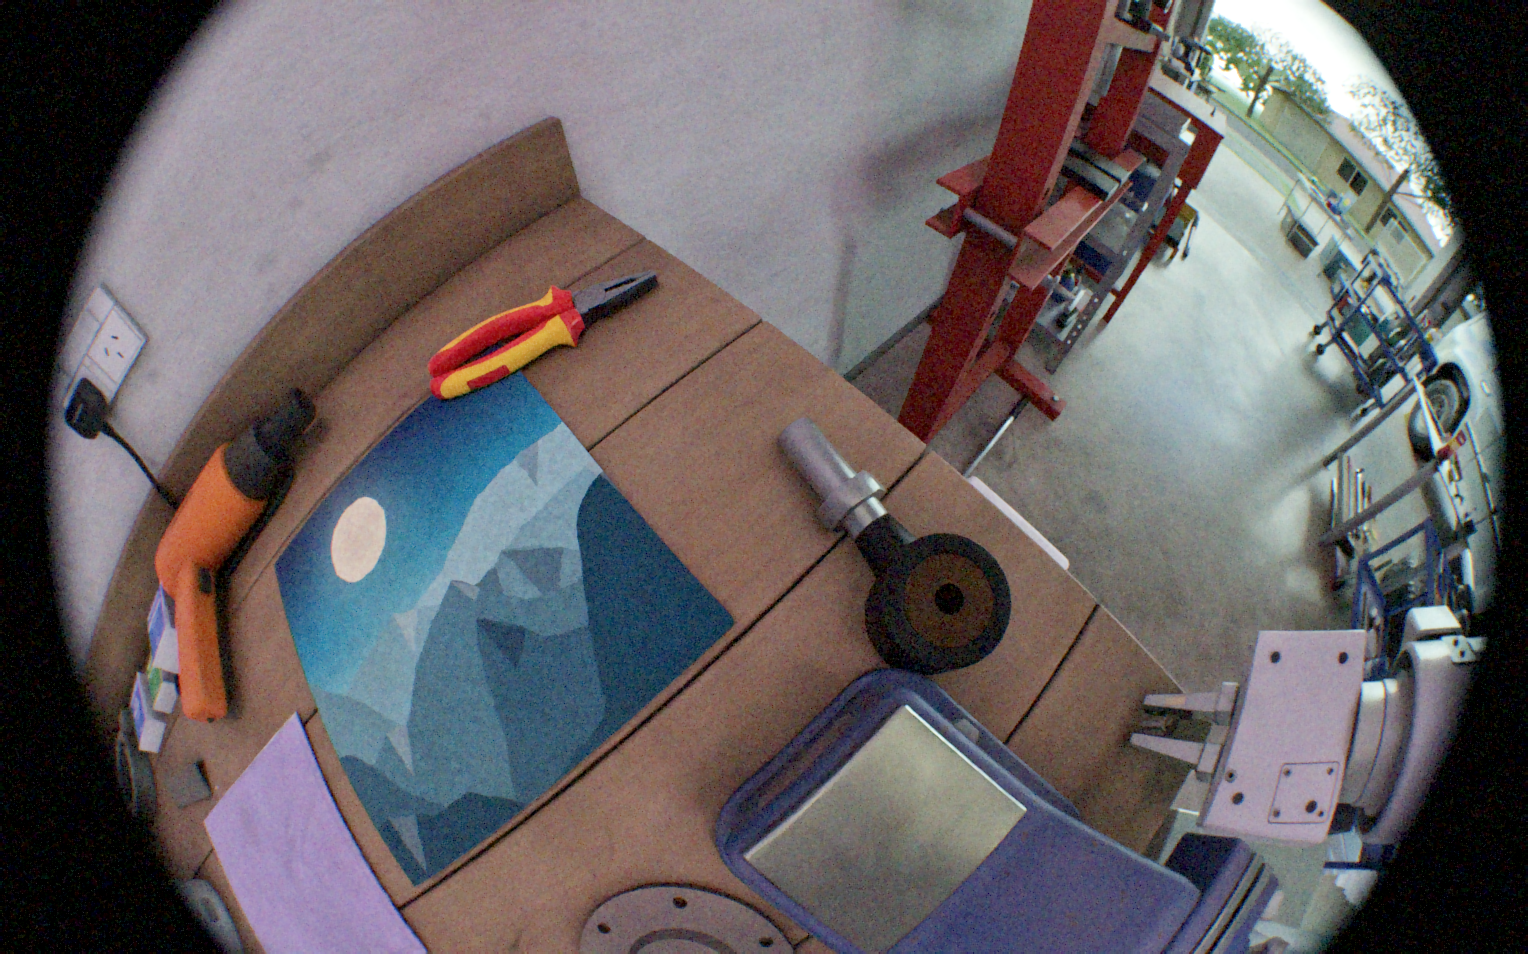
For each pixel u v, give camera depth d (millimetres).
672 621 231
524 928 151
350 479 262
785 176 619
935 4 492
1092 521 1211
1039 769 196
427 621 224
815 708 216
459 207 315
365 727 190
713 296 332
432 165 281
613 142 402
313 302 252
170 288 123
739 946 153
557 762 196
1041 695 216
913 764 126
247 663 194
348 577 231
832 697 218
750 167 562
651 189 484
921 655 189
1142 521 1208
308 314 254
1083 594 238
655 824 188
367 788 172
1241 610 1056
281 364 253
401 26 163
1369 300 2551
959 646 191
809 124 567
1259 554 1137
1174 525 1199
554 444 274
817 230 771
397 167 256
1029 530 860
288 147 160
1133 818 174
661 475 270
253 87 97
